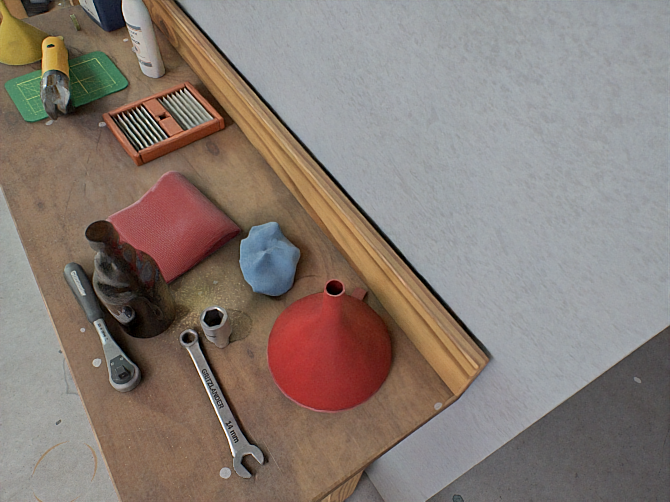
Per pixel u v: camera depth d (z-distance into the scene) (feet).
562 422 4.739
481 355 1.626
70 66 2.885
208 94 2.807
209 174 2.446
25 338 5.004
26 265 5.507
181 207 2.232
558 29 0.932
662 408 4.862
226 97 2.592
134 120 2.570
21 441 4.431
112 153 2.502
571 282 1.199
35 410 4.594
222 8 2.332
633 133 0.898
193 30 2.659
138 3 2.536
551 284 1.262
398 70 1.402
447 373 1.807
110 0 2.985
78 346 1.893
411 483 3.262
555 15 0.924
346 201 1.993
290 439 1.726
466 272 1.571
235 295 2.053
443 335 1.697
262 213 2.315
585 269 1.142
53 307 1.985
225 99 2.623
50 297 2.010
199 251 2.133
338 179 2.084
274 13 1.898
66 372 4.817
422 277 1.838
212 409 1.775
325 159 2.105
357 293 2.076
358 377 1.754
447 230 1.556
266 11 1.949
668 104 0.824
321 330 1.681
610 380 5.010
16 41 2.842
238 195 2.374
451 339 1.662
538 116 1.061
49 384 4.741
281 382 1.799
